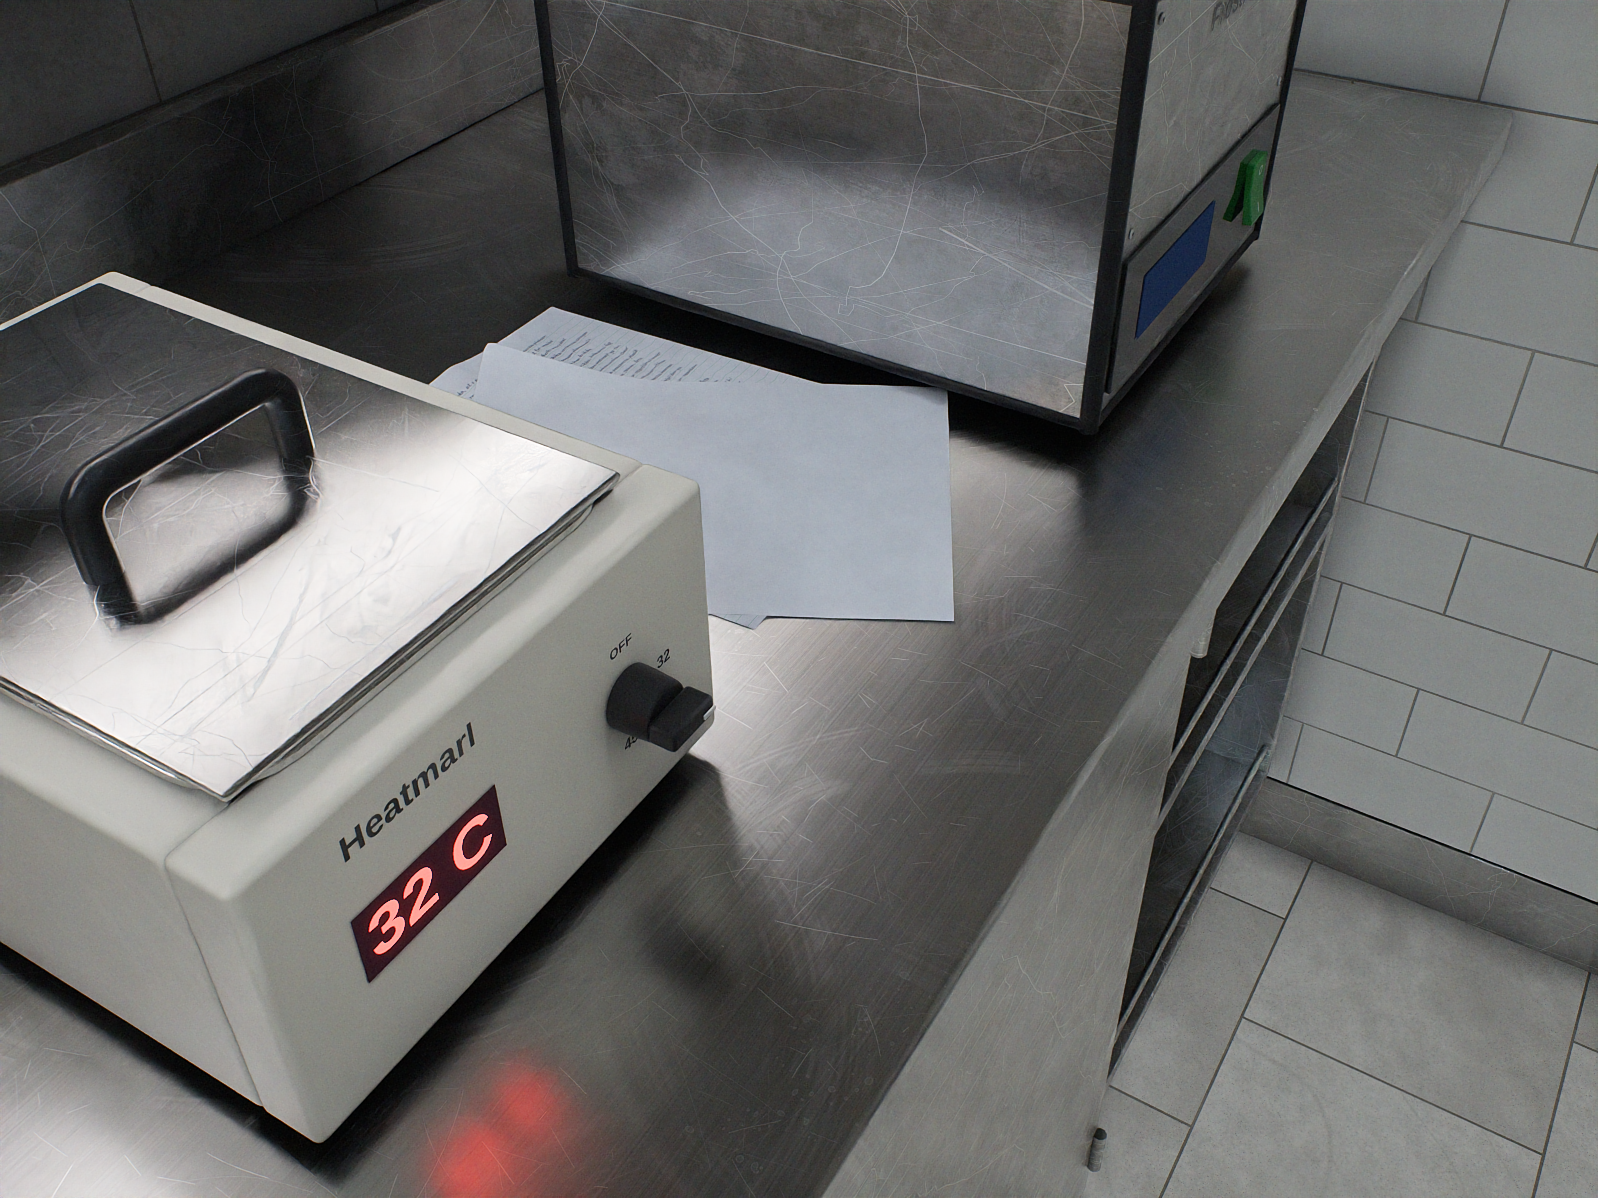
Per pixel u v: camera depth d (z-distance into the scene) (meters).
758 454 0.859
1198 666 1.316
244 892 0.442
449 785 0.514
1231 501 0.825
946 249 0.839
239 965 0.462
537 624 0.529
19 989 0.587
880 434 0.876
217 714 0.481
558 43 0.903
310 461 0.589
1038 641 0.738
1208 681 1.301
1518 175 1.259
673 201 0.924
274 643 0.507
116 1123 0.543
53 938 0.547
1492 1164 1.500
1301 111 1.235
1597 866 1.591
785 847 0.638
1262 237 1.065
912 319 0.878
